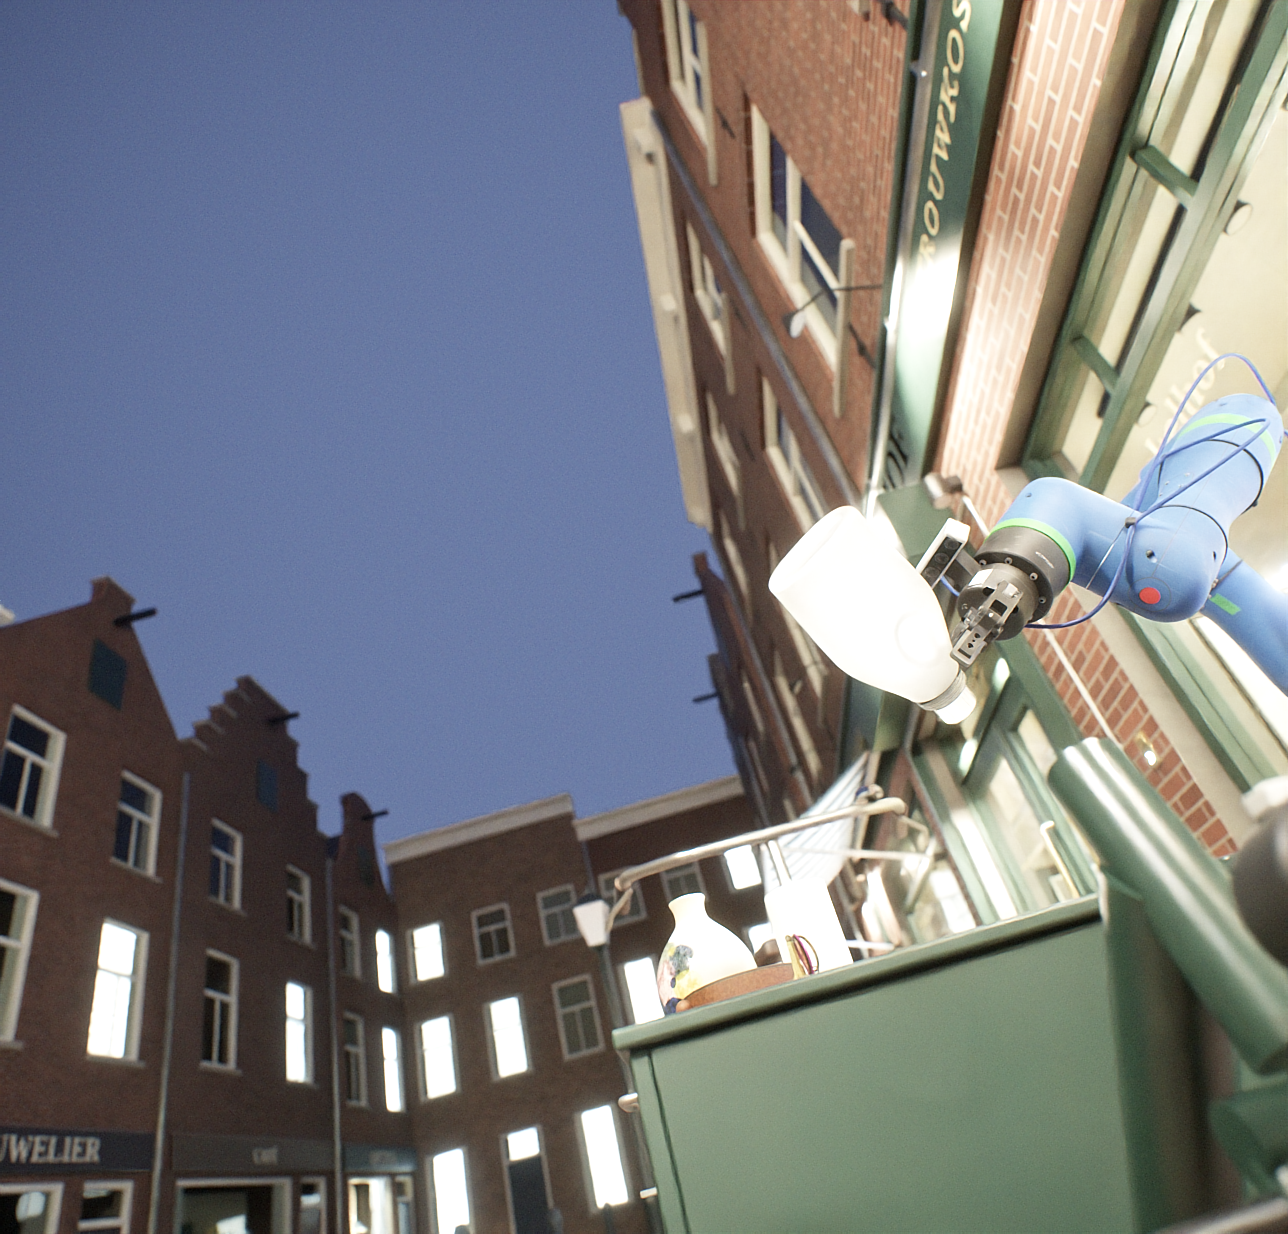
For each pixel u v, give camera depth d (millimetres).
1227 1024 336
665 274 10261
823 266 5094
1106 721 3142
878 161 3713
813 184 4601
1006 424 3265
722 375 8963
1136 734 2962
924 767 5578
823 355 5457
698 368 10398
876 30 3385
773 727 13610
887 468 4555
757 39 4823
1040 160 2582
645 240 9837
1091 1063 552
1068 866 4103
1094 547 961
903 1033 570
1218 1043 384
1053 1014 570
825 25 3853
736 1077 562
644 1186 8690
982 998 578
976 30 2614
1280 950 284
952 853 5223
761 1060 567
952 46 2770
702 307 9267
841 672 7356
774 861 1494
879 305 4176
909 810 6774
